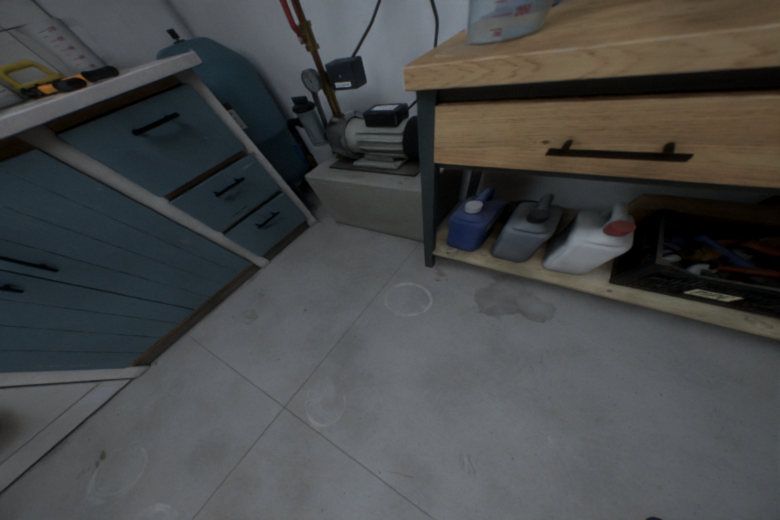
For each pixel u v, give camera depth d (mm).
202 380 900
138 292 794
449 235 790
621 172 333
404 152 780
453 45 333
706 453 541
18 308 596
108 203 633
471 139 380
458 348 790
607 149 313
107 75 553
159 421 835
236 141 808
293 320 989
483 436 637
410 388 744
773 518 472
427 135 414
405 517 572
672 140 277
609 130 293
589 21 278
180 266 862
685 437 563
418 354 804
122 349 842
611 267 695
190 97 660
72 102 500
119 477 749
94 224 631
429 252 872
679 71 221
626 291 645
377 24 673
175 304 917
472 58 277
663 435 572
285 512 620
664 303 608
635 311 755
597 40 233
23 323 616
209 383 887
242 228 988
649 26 229
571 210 859
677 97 245
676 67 219
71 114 529
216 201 852
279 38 827
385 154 830
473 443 632
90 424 878
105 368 828
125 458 780
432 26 627
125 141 602
